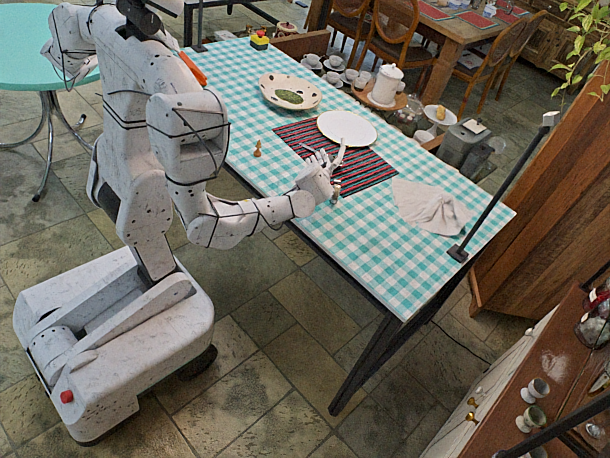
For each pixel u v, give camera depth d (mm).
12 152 2422
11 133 2527
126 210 1091
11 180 2279
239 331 1968
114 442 1543
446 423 1732
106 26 921
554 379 1191
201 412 1685
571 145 1787
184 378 1690
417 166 1749
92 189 1234
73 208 2243
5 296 1828
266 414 1736
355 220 1440
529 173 2060
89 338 1376
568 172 1772
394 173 1672
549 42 4954
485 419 1065
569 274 2009
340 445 1715
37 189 2277
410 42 3678
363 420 1806
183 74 864
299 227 1378
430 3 3596
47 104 2206
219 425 1667
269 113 1780
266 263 2276
